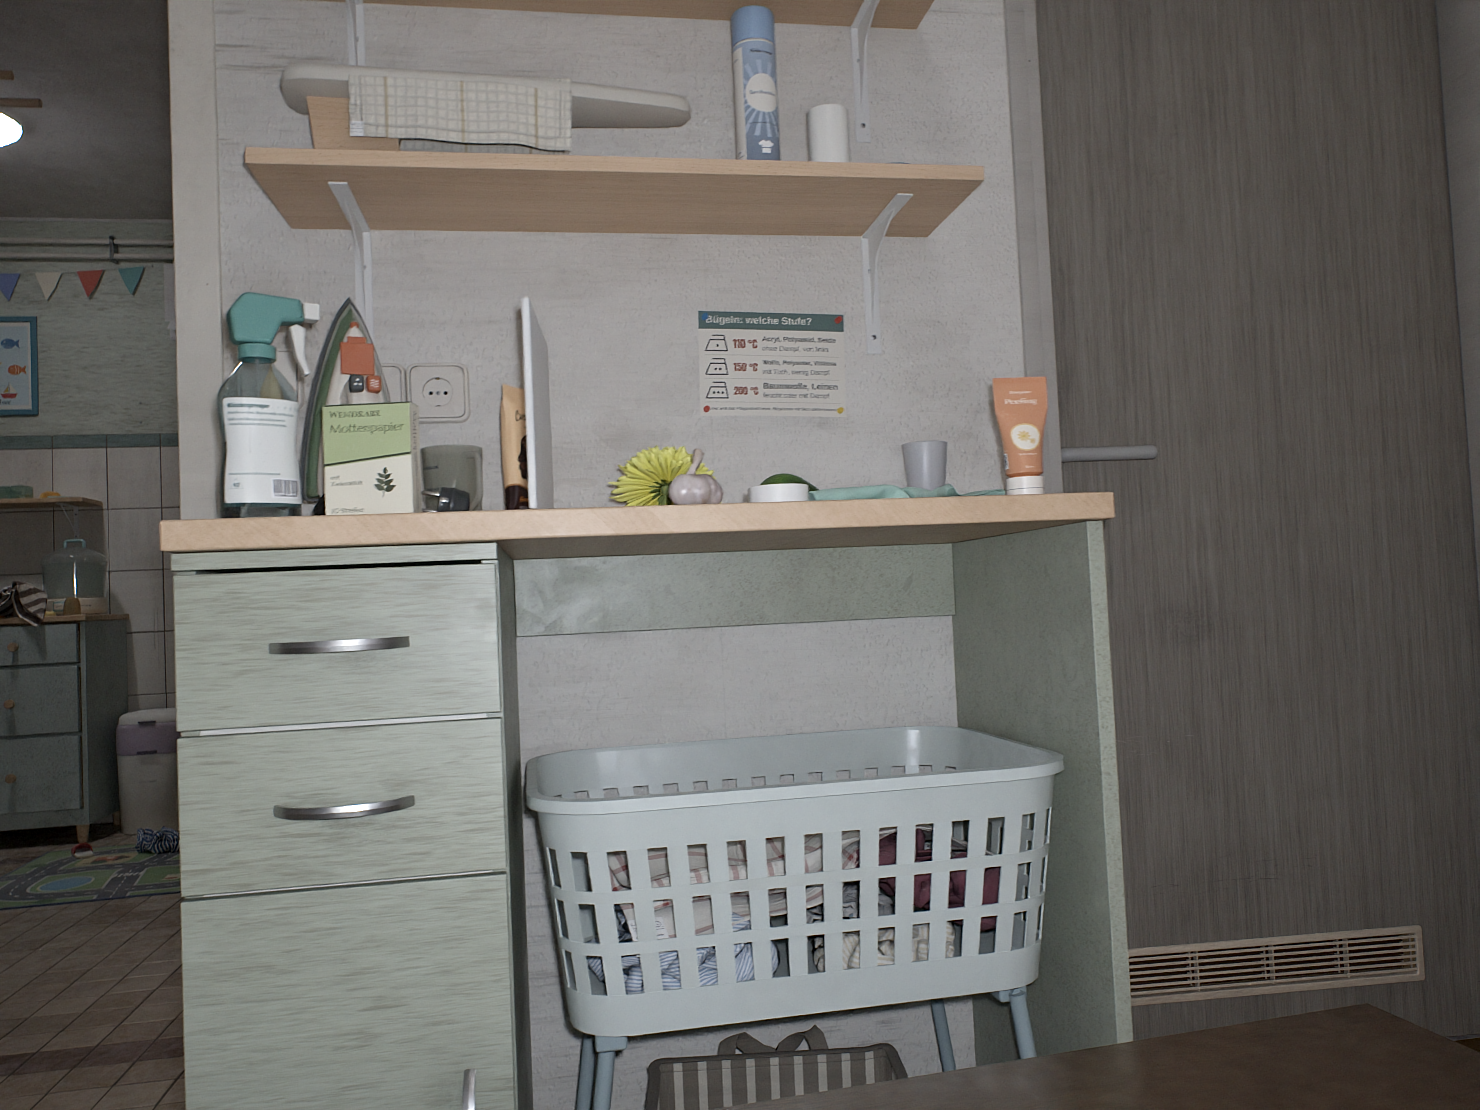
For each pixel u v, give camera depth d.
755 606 1.497
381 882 1.026
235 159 1.443
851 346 1.577
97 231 4.506
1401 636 1.842
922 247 1.603
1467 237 1.849
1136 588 1.797
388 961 1.014
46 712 4.004
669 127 1.546
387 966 1.013
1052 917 1.276
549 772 1.383
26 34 3.092
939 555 1.547
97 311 4.491
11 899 3.218
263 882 0.998
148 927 2.869
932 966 1.131
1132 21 1.842
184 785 0.991
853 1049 1.376
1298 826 1.808
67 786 4.004
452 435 1.474
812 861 1.209
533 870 1.465
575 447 1.501
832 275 1.577
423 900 1.022
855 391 1.574
